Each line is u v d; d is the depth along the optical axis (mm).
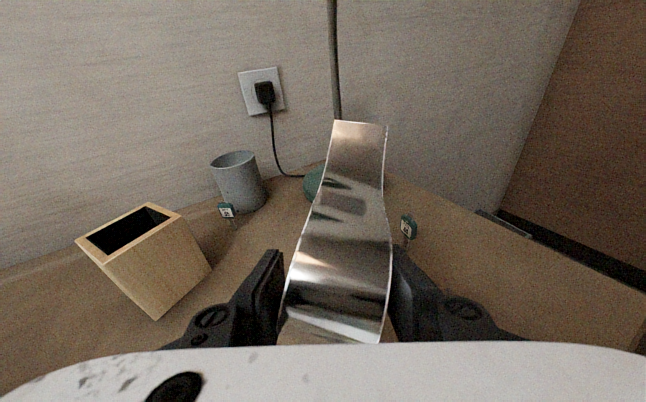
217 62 417
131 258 227
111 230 264
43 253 407
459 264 281
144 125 402
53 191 379
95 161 390
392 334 222
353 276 83
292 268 84
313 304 81
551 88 1111
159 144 425
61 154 365
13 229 374
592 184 1102
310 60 498
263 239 360
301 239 90
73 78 337
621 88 932
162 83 390
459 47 709
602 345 196
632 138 951
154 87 387
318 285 82
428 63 673
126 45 350
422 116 758
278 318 84
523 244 296
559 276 253
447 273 272
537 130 1213
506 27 781
